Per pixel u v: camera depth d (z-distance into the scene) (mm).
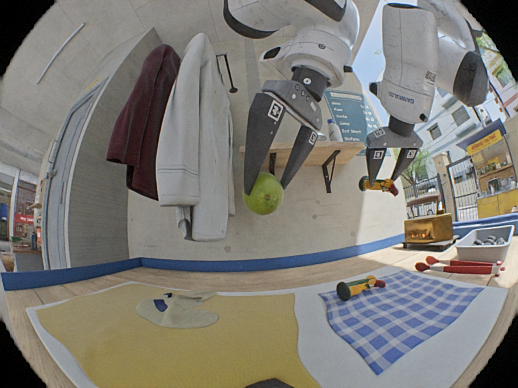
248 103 820
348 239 667
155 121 372
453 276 143
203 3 555
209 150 434
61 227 328
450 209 2271
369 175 279
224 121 642
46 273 141
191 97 282
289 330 193
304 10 90
